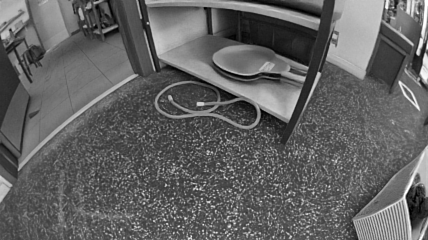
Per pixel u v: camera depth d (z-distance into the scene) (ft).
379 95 2.148
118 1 1.893
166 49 2.986
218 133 1.905
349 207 1.053
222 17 3.592
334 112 1.958
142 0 1.969
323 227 1.013
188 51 2.851
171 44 3.007
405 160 1.067
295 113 1.369
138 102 2.424
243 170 1.561
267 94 1.866
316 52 0.914
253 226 1.174
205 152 1.745
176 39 3.027
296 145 1.682
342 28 2.320
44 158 1.757
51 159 1.748
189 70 2.361
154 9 2.329
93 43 5.766
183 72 2.897
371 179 1.157
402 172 0.804
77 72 3.741
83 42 6.602
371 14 1.521
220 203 1.356
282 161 1.573
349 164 1.380
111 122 2.177
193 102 2.309
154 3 1.920
